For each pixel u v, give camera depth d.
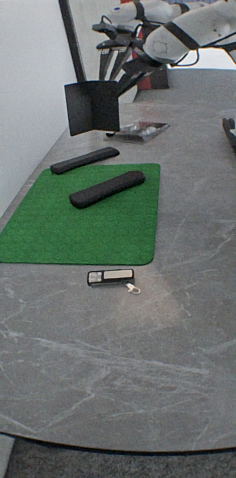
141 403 0.415
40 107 1.072
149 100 4.199
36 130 1.052
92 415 0.407
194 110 1.360
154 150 1.054
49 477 0.830
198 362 0.458
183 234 0.701
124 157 1.037
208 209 0.761
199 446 0.335
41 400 0.435
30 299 0.608
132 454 0.763
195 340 0.492
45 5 0.988
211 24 0.408
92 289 0.611
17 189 0.938
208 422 0.369
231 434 0.341
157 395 0.423
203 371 0.444
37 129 1.059
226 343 0.477
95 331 0.533
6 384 0.463
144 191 0.851
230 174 0.878
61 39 1.217
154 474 0.814
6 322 0.569
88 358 0.492
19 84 0.906
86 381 0.457
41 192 0.917
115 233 0.728
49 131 1.162
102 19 0.676
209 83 4.858
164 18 0.687
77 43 1.309
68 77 1.341
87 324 0.547
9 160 0.886
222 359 0.454
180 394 0.418
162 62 0.581
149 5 0.638
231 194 0.799
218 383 0.422
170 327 0.520
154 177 0.903
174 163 0.964
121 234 0.722
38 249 0.718
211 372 0.440
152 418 0.392
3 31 0.749
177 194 0.828
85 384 0.453
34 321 0.565
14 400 0.437
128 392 0.434
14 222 0.815
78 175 0.969
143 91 4.669
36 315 0.575
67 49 1.303
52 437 0.378
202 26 0.418
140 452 0.773
